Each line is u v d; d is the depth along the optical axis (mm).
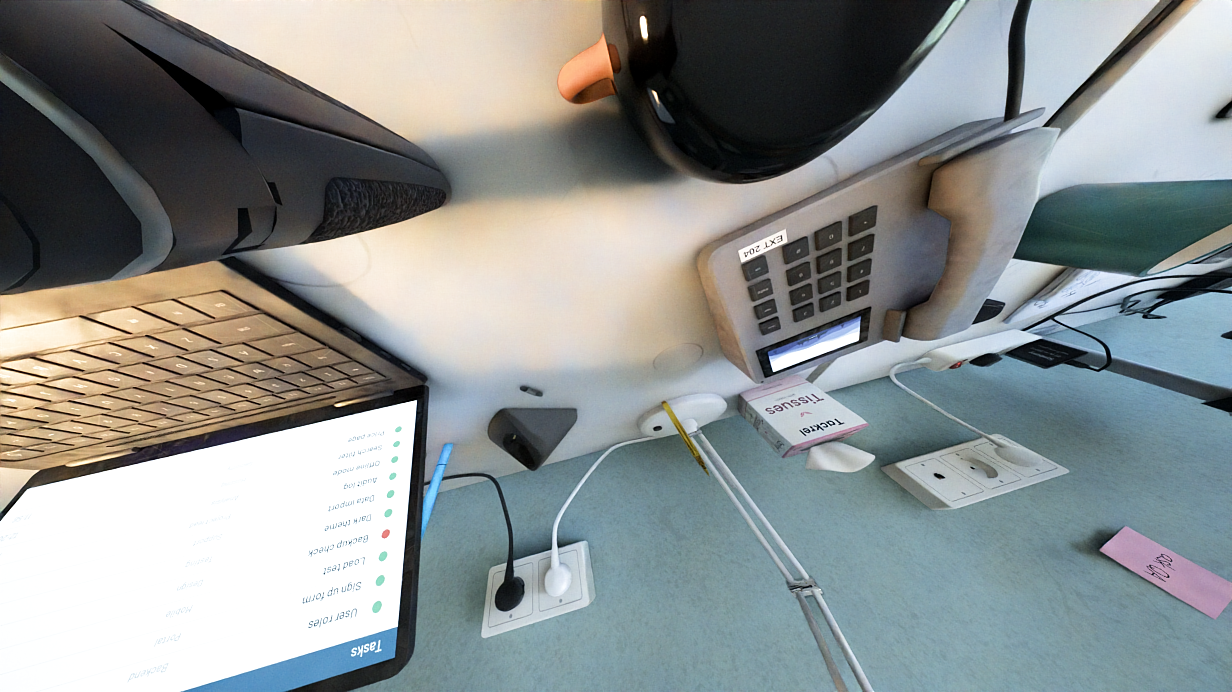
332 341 154
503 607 313
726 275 169
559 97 102
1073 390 497
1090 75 156
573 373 260
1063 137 172
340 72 85
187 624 132
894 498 391
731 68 68
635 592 343
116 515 162
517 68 93
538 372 244
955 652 269
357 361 173
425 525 242
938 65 123
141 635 130
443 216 125
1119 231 183
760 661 282
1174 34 137
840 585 322
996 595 298
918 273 192
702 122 77
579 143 115
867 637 285
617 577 359
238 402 175
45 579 146
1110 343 580
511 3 82
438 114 98
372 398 198
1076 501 358
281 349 151
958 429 465
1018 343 454
